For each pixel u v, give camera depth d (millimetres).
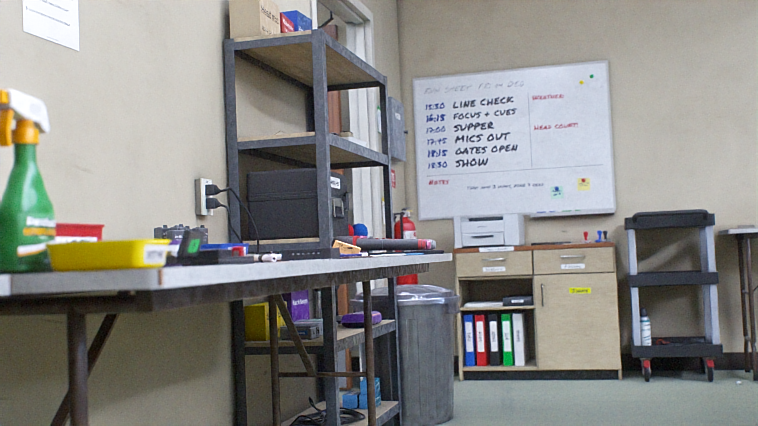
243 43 3003
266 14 3078
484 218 5337
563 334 4933
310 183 2958
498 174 5452
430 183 5560
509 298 5054
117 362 2293
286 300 3261
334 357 2880
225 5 3072
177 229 2392
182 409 2618
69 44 2159
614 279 4872
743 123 5111
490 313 5207
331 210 2931
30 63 2010
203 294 1208
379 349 3840
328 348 2886
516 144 5430
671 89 5220
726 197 5121
